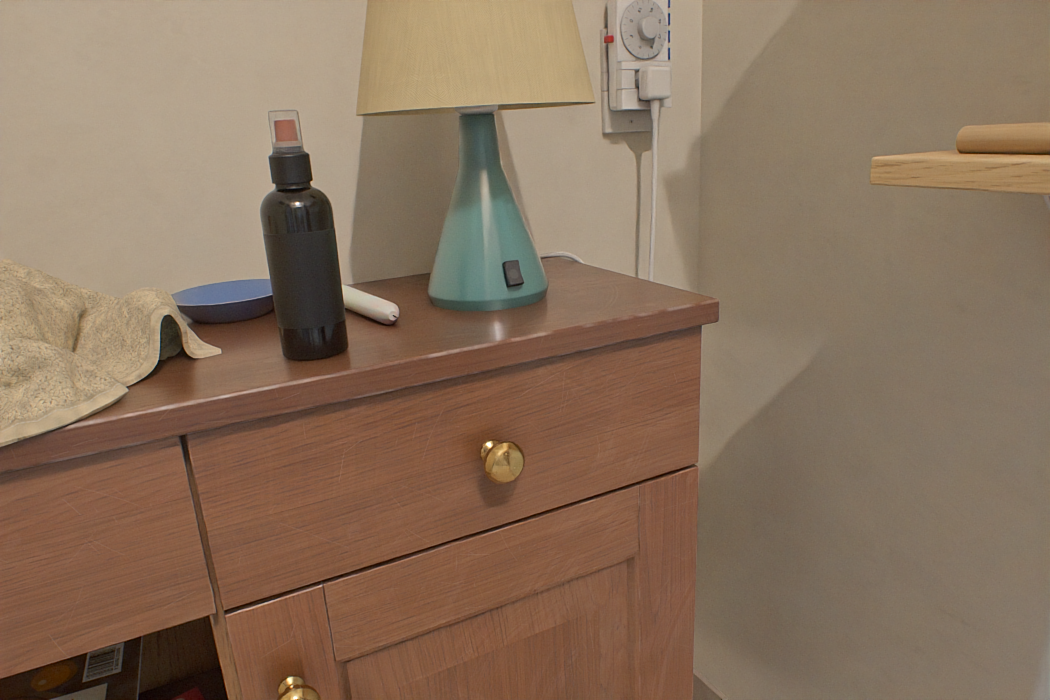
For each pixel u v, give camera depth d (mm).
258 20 690
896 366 762
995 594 706
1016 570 683
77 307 566
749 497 1008
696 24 920
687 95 939
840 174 781
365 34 588
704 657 1175
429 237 824
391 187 790
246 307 632
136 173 674
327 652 550
